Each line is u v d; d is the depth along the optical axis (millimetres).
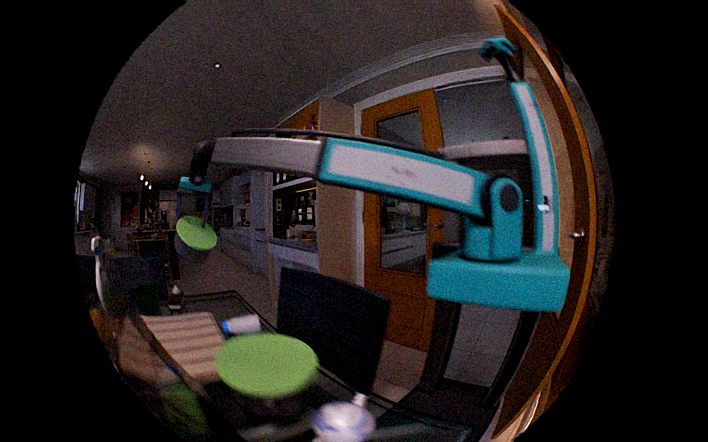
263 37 1001
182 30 482
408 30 984
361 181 415
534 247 376
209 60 1054
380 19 899
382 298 455
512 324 1399
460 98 1896
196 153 509
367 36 1117
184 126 2135
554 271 223
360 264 1817
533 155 345
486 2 336
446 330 648
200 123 2221
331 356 561
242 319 471
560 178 685
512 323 1416
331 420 167
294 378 235
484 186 354
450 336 657
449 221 666
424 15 769
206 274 3410
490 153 531
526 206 3429
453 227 655
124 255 3496
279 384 216
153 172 3819
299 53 1307
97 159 1265
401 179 401
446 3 561
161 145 2449
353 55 1385
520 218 318
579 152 251
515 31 271
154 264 692
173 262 2745
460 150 612
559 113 315
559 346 260
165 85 1064
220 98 1766
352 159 416
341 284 590
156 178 4497
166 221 5478
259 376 225
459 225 644
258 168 492
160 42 419
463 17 648
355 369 468
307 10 785
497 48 295
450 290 396
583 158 232
